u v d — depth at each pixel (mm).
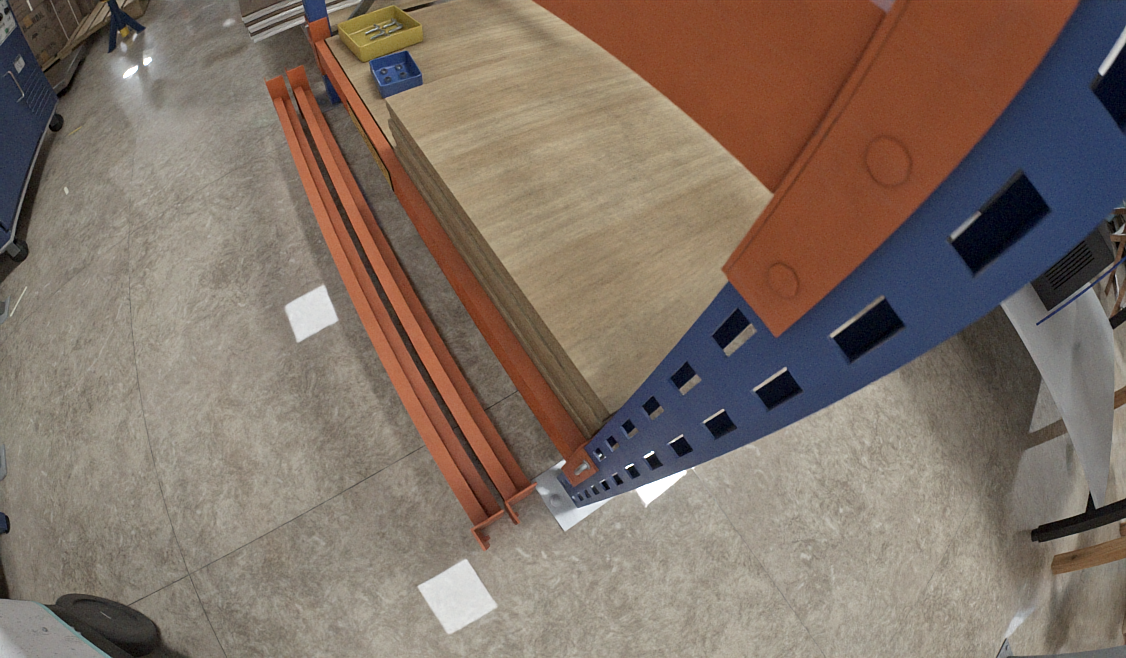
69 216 748
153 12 1368
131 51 1166
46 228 722
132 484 518
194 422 590
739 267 132
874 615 538
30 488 443
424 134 504
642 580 567
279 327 686
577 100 562
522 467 629
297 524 549
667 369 209
